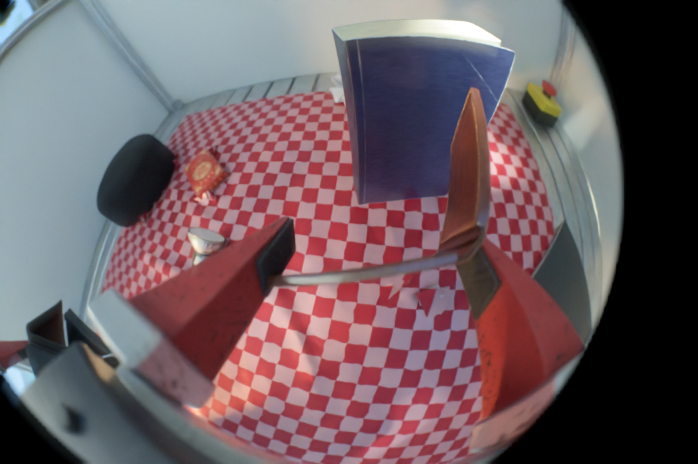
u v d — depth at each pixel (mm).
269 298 200
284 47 351
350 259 195
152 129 526
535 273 92
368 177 173
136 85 438
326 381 138
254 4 269
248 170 304
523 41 109
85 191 346
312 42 328
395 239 189
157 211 335
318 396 130
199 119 456
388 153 142
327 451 85
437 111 100
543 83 110
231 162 327
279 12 280
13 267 125
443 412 72
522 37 104
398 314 151
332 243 210
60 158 270
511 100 201
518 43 122
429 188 180
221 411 137
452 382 90
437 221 180
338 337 159
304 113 332
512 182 155
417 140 126
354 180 211
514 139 174
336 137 282
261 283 67
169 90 517
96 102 336
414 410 89
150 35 334
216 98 496
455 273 147
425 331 133
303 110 337
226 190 298
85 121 319
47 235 238
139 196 309
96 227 377
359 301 171
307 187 255
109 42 306
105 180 302
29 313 132
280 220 87
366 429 93
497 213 152
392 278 168
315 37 316
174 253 272
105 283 296
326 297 183
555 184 115
